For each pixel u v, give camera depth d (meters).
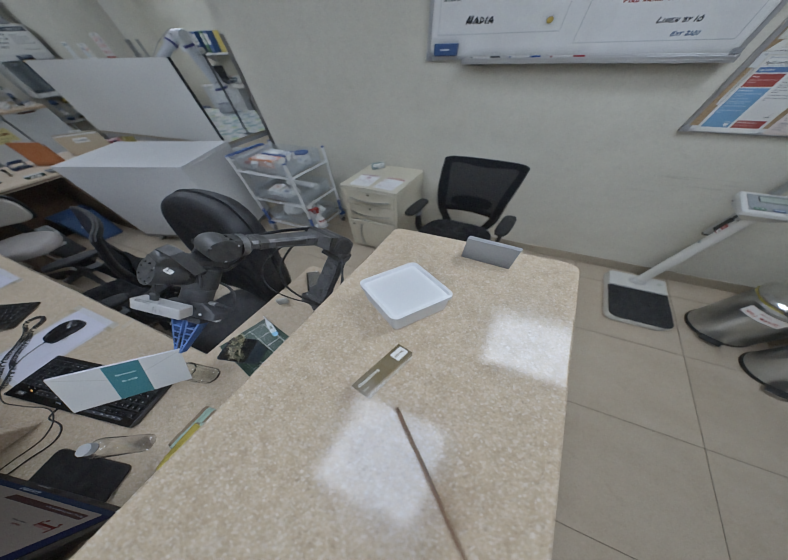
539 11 1.003
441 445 0.312
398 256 0.570
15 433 0.638
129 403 0.685
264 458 0.309
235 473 0.300
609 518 0.991
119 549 0.259
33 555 0.367
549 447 0.306
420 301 0.402
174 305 0.398
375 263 0.556
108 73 2.022
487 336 0.417
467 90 1.329
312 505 0.277
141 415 0.666
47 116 3.731
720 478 1.063
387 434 0.322
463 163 1.509
